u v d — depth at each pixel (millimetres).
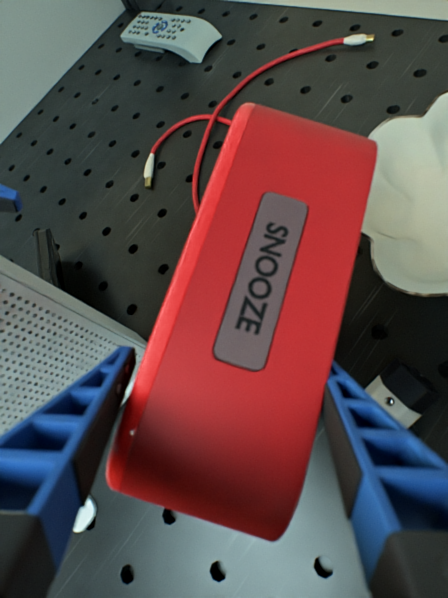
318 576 236
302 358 110
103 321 271
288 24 476
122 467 102
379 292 297
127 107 524
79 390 99
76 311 241
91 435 86
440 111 297
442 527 79
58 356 248
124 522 292
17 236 490
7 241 493
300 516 253
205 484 100
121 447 101
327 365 109
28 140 581
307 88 422
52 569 70
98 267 415
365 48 412
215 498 101
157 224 411
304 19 469
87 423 87
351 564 233
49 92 622
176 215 406
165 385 105
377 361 277
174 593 260
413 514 80
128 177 460
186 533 273
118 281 396
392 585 62
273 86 438
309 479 261
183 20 516
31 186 526
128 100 530
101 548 290
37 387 248
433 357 265
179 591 259
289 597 237
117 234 426
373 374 274
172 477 101
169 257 386
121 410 333
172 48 511
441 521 80
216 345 109
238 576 251
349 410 99
